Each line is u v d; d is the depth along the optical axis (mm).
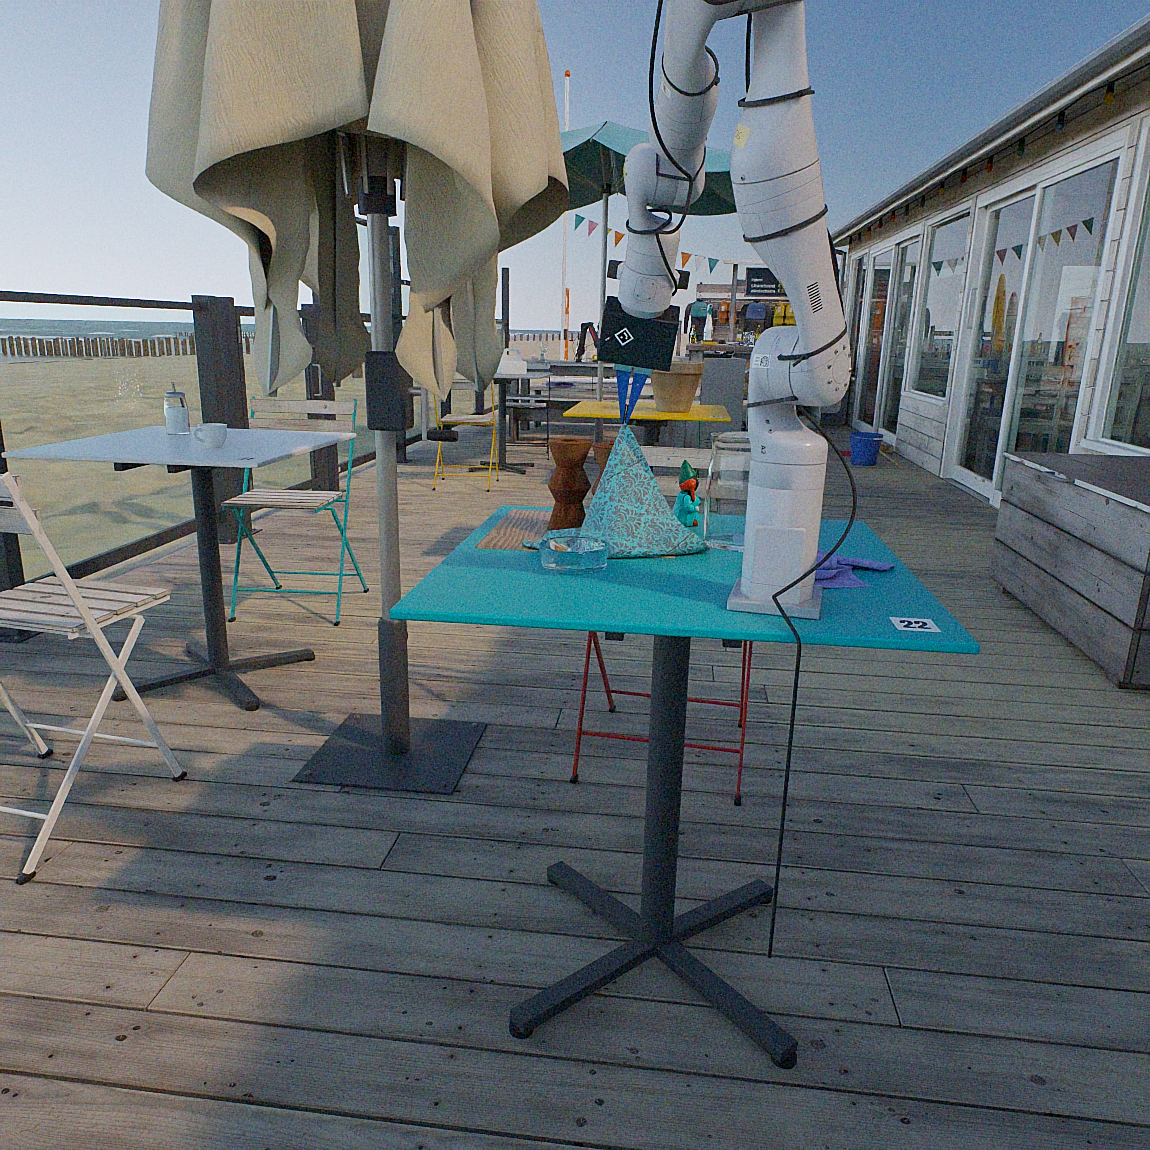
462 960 1575
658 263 1193
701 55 907
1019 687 2868
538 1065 1352
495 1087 1312
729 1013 1426
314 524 4989
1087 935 1682
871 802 2138
